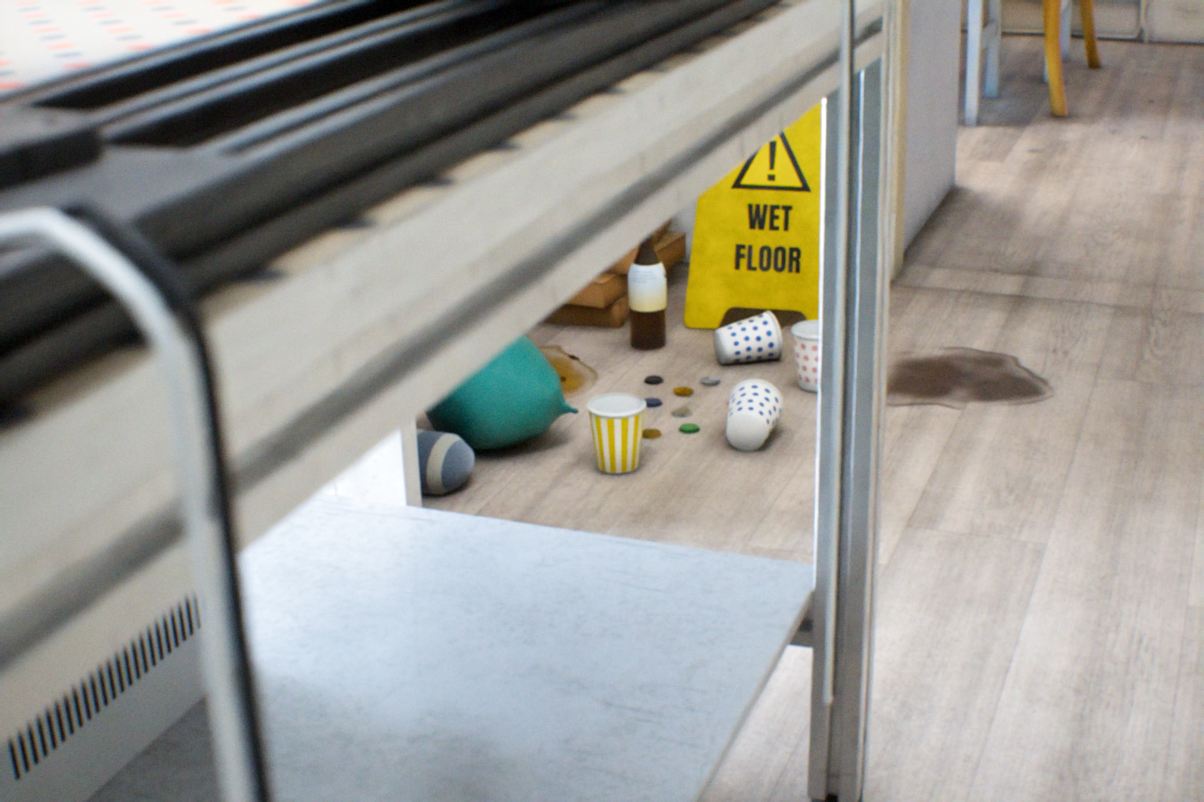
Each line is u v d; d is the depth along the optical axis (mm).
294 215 469
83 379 378
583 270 683
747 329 2585
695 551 1476
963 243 3217
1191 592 1851
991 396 2445
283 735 1208
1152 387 2461
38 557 374
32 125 430
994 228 3315
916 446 2278
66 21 978
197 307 318
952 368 2561
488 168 563
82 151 427
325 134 482
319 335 467
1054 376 2517
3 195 398
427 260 526
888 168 1279
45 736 1078
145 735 1190
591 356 2662
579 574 1440
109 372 382
